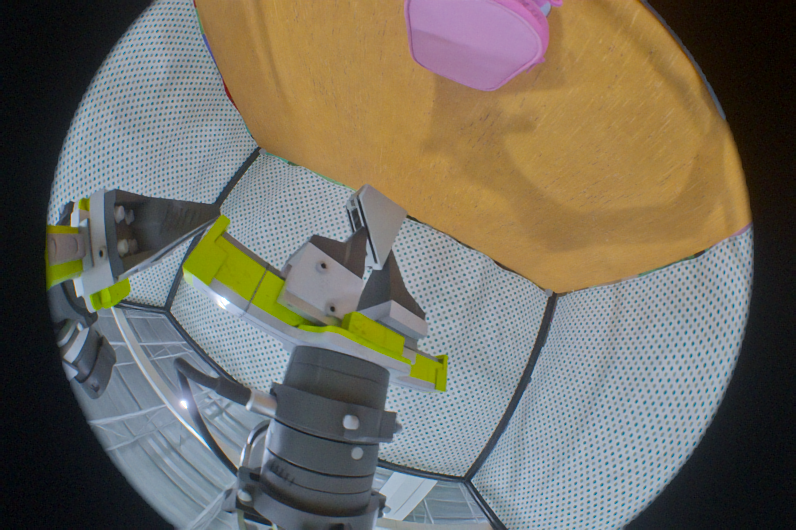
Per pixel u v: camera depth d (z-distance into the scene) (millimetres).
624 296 326
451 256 614
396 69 234
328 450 61
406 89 262
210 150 434
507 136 259
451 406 501
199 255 67
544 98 178
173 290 452
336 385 80
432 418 493
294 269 95
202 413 4392
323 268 102
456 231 576
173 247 86
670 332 157
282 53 240
